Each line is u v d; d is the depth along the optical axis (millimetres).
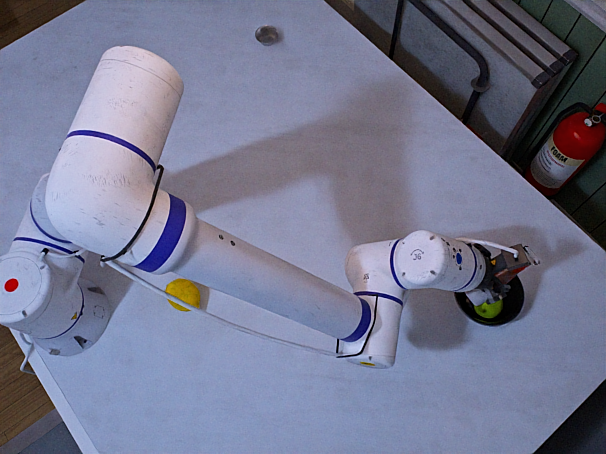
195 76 1624
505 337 1290
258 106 1574
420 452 1194
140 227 654
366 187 1459
